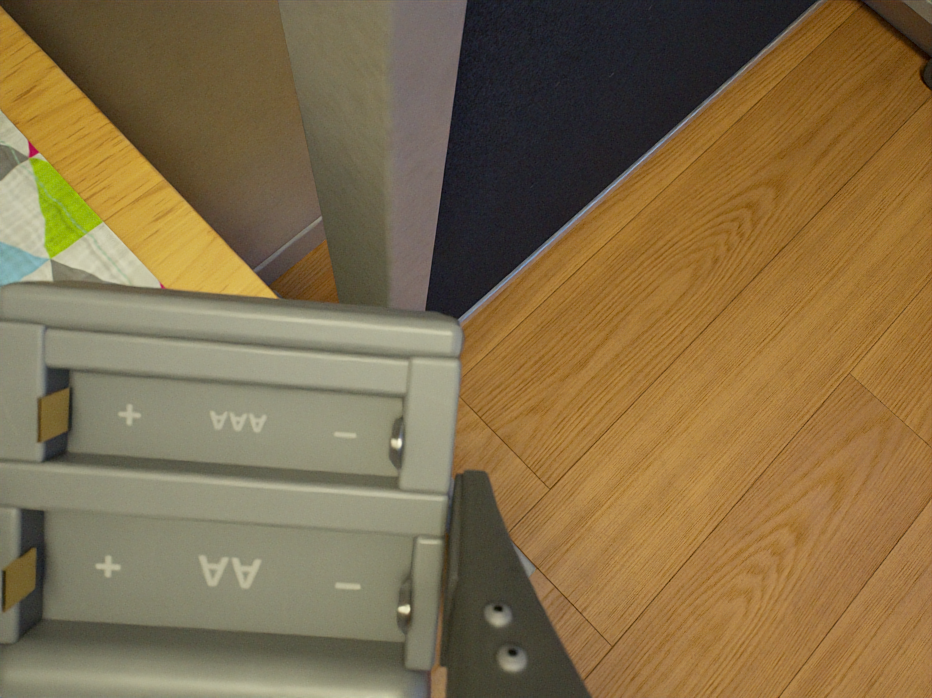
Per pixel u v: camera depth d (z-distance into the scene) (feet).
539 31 0.919
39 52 0.898
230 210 2.823
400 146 0.740
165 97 2.093
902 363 3.776
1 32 0.901
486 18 0.786
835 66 4.294
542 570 3.313
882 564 3.463
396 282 1.101
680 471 3.505
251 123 2.497
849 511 3.523
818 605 3.380
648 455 3.513
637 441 3.529
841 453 3.604
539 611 0.259
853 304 3.850
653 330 3.705
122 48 1.847
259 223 3.075
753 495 3.503
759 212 3.961
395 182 0.802
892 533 3.511
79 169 0.858
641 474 3.483
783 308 3.806
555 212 1.892
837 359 3.750
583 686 0.231
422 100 0.698
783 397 3.663
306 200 3.238
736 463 3.541
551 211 1.843
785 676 3.276
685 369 3.659
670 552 3.389
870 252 3.951
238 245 3.083
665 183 3.961
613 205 3.893
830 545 3.466
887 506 3.547
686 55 1.635
